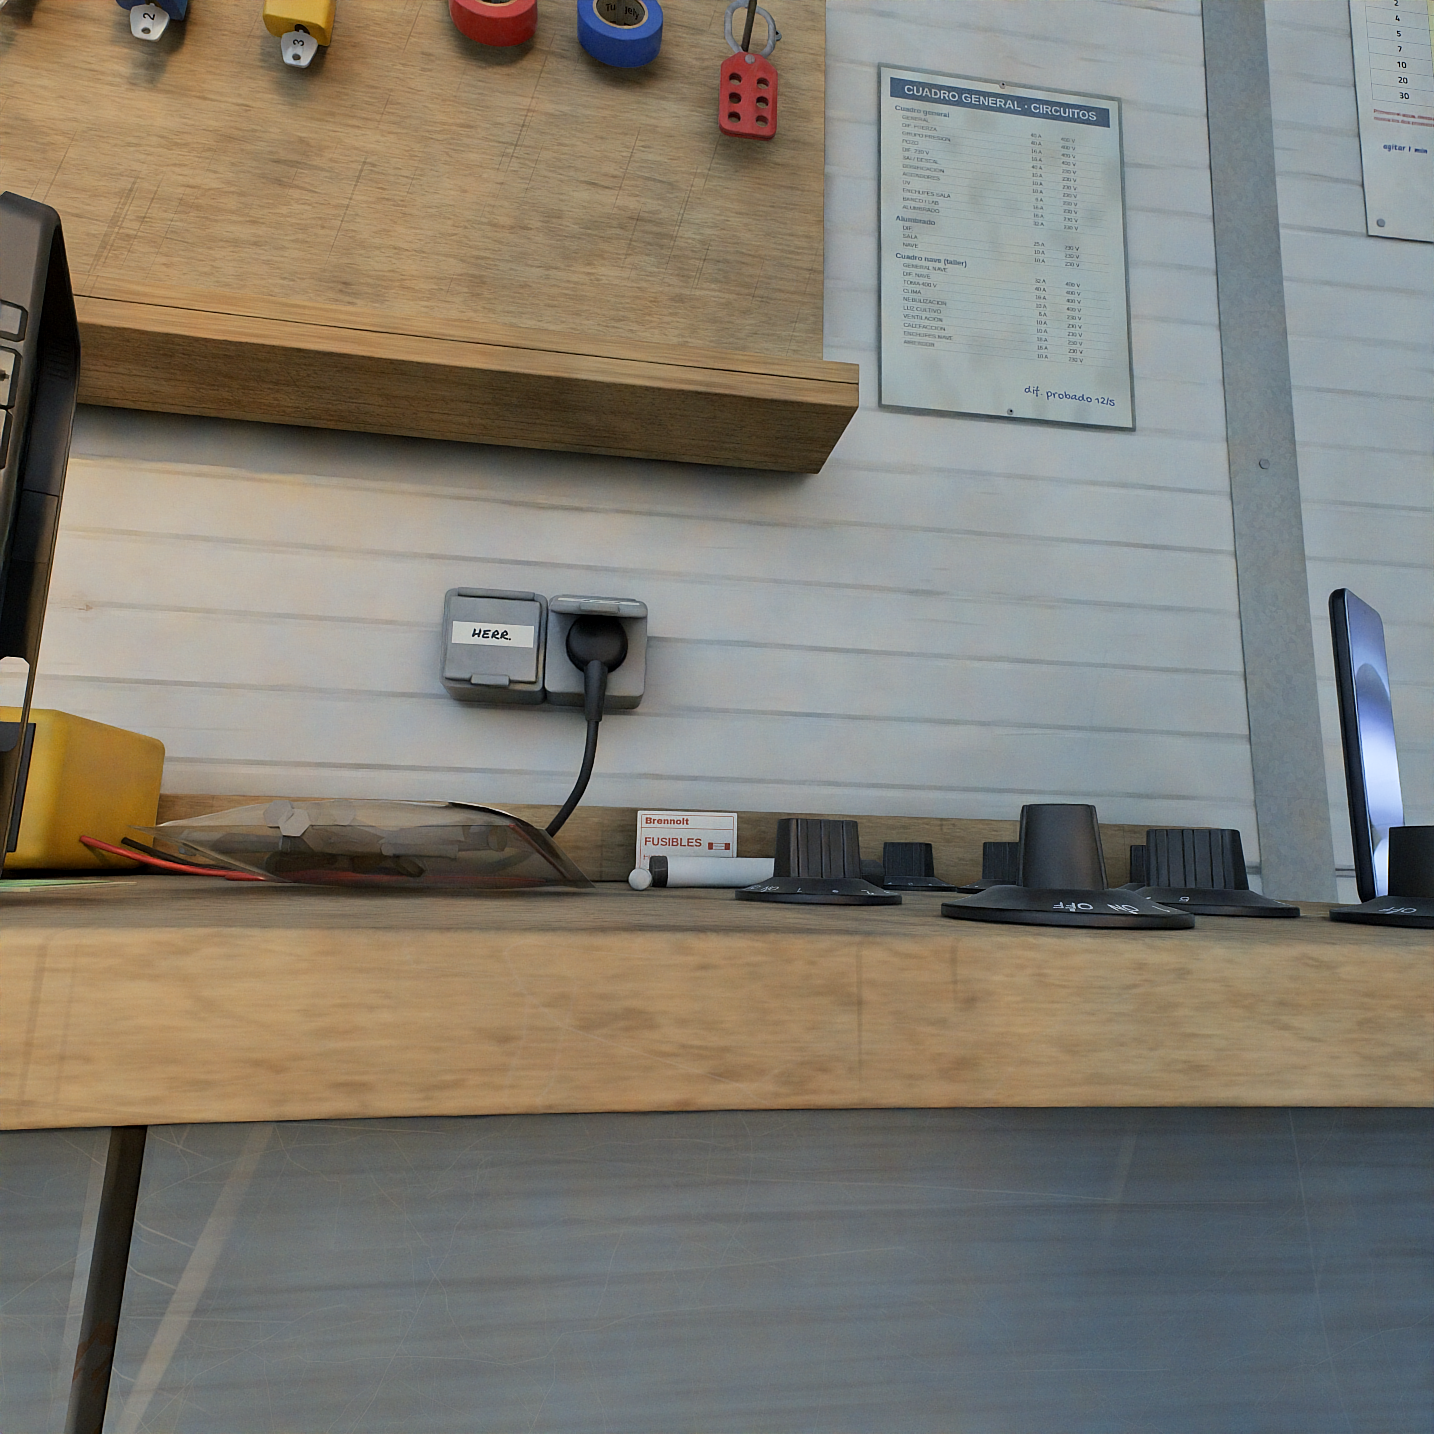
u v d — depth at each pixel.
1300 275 0.760
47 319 0.259
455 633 0.548
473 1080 0.153
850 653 0.646
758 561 0.646
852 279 0.696
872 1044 0.164
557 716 0.605
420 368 0.519
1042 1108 0.192
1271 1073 0.174
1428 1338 0.196
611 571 0.629
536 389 0.538
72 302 0.249
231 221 0.596
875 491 0.669
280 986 0.151
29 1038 0.144
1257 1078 0.174
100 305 0.490
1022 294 0.714
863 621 0.650
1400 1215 0.200
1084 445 0.703
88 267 0.577
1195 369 0.730
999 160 0.732
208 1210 0.166
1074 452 0.700
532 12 0.628
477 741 0.595
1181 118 0.769
